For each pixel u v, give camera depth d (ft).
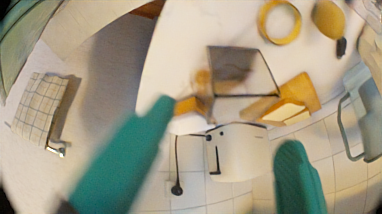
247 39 0.471
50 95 0.820
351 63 0.454
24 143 0.471
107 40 1.778
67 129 0.982
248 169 1.038
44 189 0.456
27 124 0.507
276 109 0.853
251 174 1.034
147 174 0.171
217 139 1.291
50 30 0.476
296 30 0.369
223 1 0.333
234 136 1.168
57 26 0.490
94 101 1.312
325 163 0.910
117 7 0.576
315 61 0.532
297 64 0.576
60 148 0.831
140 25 2.354
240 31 0.439
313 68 0.587
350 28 0.243
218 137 1.286
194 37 0.467
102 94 1.407
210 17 0.390
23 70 0.638
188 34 0.454
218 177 1.152
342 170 0.650
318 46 0.433
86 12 0.523
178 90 0.790
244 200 1.639
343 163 0.672
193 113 0.775
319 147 1.060
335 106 0.927
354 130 0.643
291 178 0.176
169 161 1.467
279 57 0.546
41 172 0.532
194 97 0.829
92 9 0.523
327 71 0.590
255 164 1.108
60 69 1.141
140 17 2.492
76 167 0.875
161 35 0.448
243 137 1.177
